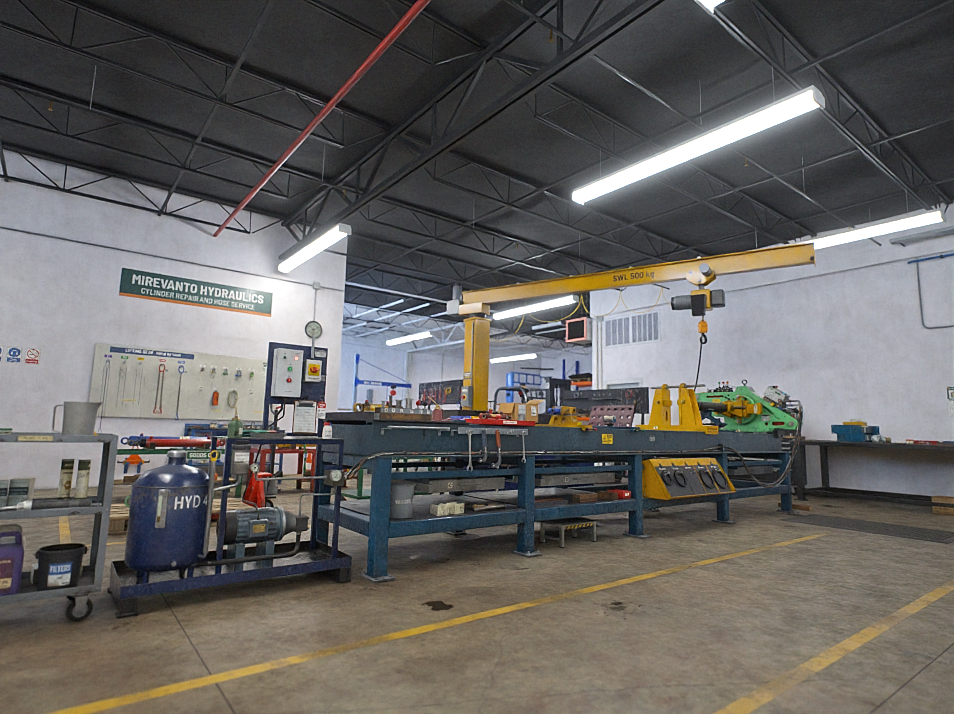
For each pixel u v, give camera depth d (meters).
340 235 7.401
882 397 8.495
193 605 2.816
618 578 3.558
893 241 8.176
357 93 5.769
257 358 9.020
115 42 4.772
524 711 1.846
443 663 2.204
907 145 6.545
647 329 12.037
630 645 2.443
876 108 5.832
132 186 8.142
